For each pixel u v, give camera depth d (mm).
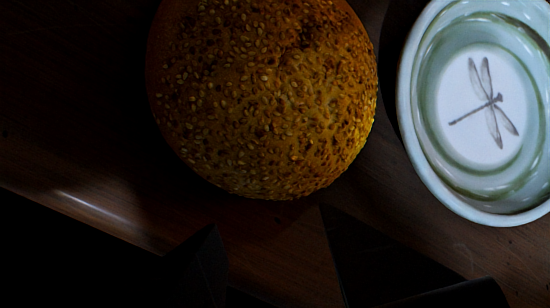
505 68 302
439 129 280
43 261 865
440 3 263
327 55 220
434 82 279
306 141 219
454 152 285
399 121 254
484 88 295
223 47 204
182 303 129
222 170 215
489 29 295
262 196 229
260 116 209
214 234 151
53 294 872
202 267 141
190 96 204
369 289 115
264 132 211
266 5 211
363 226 141
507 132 303
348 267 124
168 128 210
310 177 228
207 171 217
